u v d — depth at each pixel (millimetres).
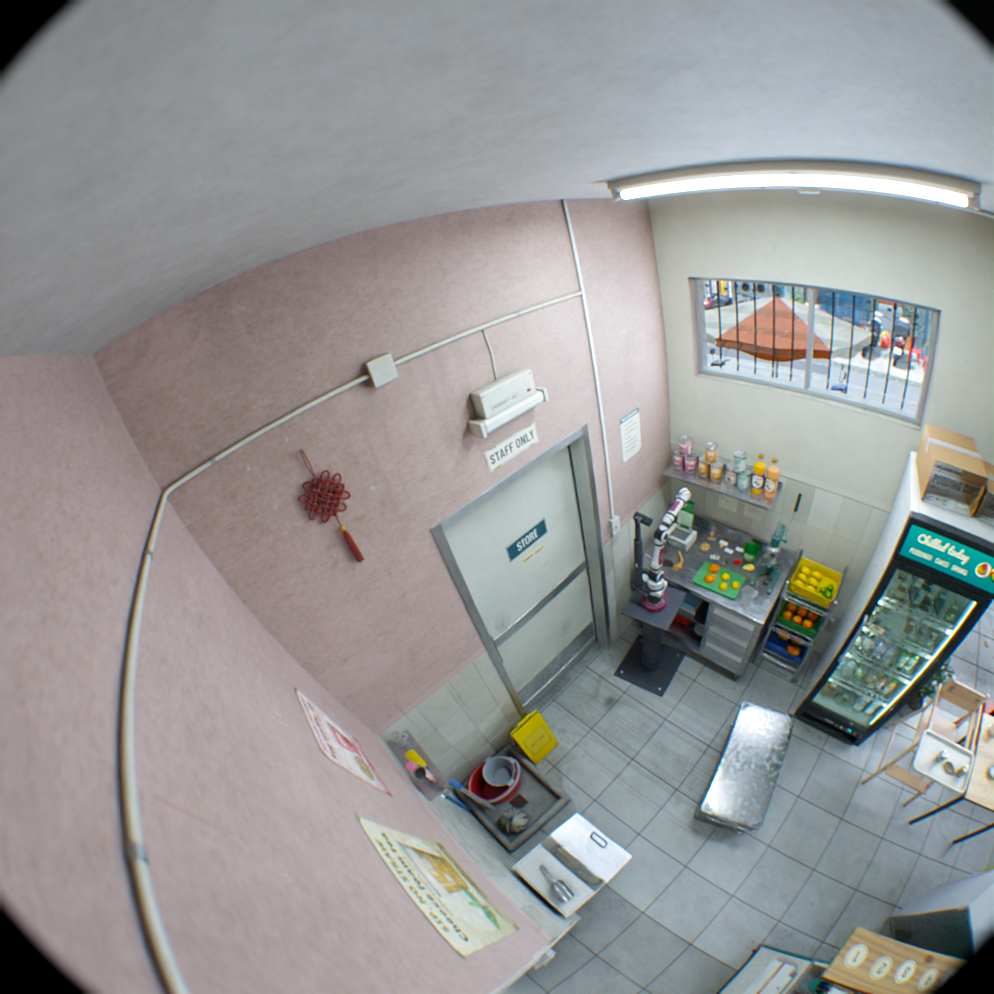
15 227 86
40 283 183
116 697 272
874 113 218
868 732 1568
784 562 2360
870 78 137
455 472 1578
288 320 993
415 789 1435
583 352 1859
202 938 113
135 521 599
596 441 2134
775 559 2185
